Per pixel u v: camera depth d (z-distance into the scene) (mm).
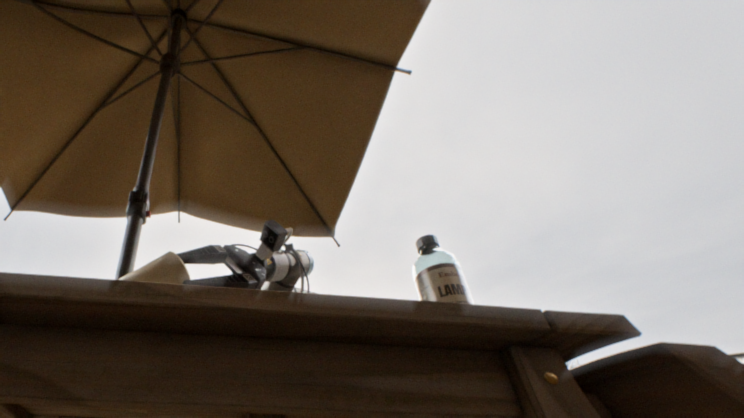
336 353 436
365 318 402
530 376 426
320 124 1810
